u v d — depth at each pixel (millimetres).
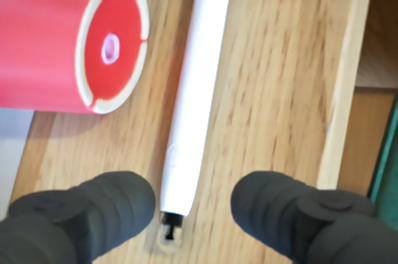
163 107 355
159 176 341
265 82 328
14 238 109
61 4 304
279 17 336
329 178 304
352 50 320
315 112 308
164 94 357
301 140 307
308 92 314
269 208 131
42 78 313
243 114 328
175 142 320
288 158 308
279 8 338
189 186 315
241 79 335
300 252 123
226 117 332
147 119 358
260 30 339
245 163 318
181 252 320
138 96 366
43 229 114
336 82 308
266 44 335
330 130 302
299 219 122
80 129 380
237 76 337
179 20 369
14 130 406
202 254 314
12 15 306
